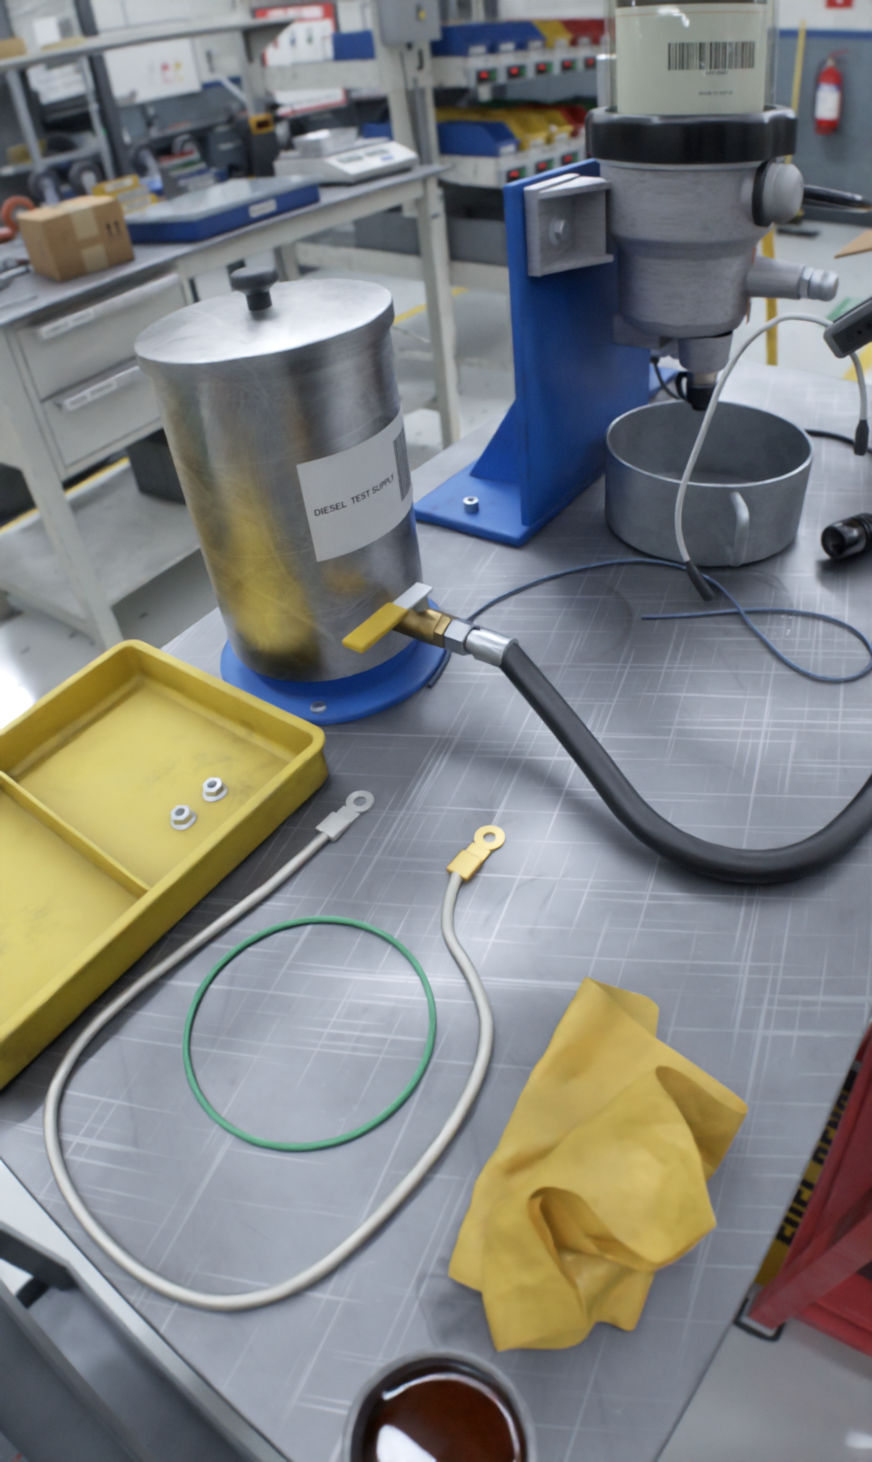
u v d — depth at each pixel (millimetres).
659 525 705
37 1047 431
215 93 6661
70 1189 373
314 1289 337
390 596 589
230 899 507
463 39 2431
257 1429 295
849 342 480
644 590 698
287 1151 387
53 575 2065
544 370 696
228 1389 307
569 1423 286
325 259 3167
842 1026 397
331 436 493
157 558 2055
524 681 540
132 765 601
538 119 2680
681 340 667
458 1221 354
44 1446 493
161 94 6257
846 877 463
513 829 523
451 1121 383
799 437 725
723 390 1003
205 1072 423
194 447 500
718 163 537
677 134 522
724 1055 396
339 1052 424
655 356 946
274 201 1787
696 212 565
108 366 1641
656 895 473
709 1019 412
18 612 2330
